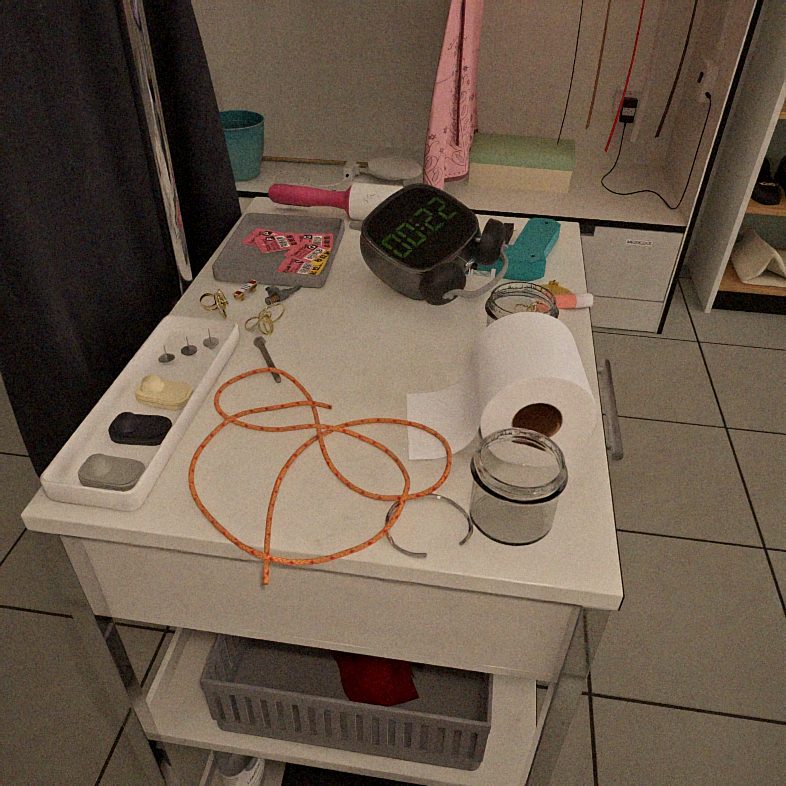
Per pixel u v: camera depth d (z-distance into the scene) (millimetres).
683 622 1394
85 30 654
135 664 1305
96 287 735
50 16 598
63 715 1229
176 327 726
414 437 612
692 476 1708
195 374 674
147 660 1311
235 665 844
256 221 923
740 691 1285
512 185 2138
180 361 689
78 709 1237
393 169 2099
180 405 630
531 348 559
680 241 1991
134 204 769
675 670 1314
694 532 1573
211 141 880
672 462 1745
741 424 1861
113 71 698
